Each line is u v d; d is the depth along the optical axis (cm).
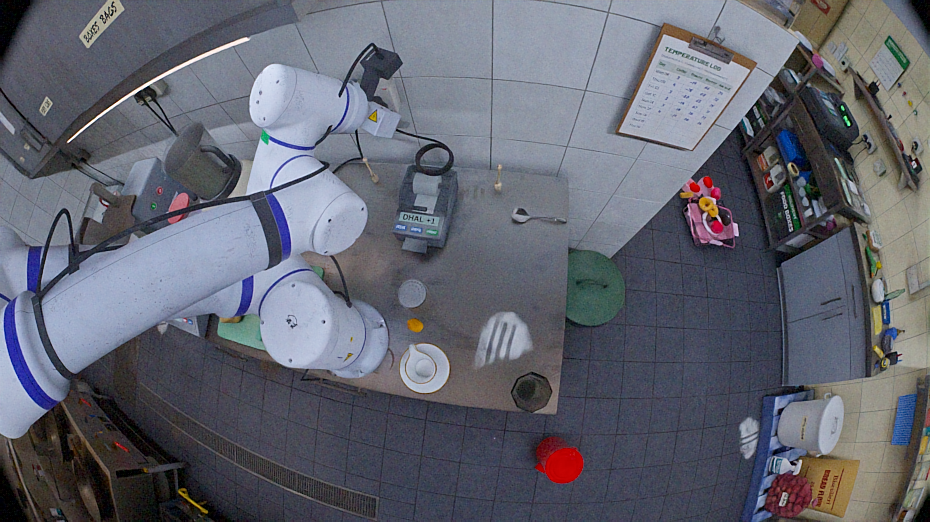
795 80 123.3
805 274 128.5
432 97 67.5
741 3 26.9
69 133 27.8
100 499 48.6
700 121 55.3
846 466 58.3
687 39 38.2
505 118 71.7
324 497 135.7
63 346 10.9
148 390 151.4
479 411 149.7
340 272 60.1
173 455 135.5
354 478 138.8
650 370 151.0
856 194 87.9
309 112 40.1
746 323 154.0
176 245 23.9
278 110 35.3
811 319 118.3
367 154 91.9
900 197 52.4
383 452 143.9
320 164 44.1
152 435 138.9
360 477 139.0
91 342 14.5
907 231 48.5
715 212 165.7
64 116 23.4
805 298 126.5
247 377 156.8
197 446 140.0
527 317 76.7
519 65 55.8
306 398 153.2
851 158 92.5
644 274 168.0
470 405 70.6
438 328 76.7
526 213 84.7
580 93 60.0
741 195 182.9
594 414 145.9
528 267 80.6
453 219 85.6
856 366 71.9
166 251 22.8
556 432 144.3
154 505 86.6
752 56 35.6
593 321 114.6
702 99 49.5
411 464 141.5
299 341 48.3
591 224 117.3
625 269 169.6
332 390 154.6
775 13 25.3
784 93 155.9
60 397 9.5
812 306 118.9
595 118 66.2
